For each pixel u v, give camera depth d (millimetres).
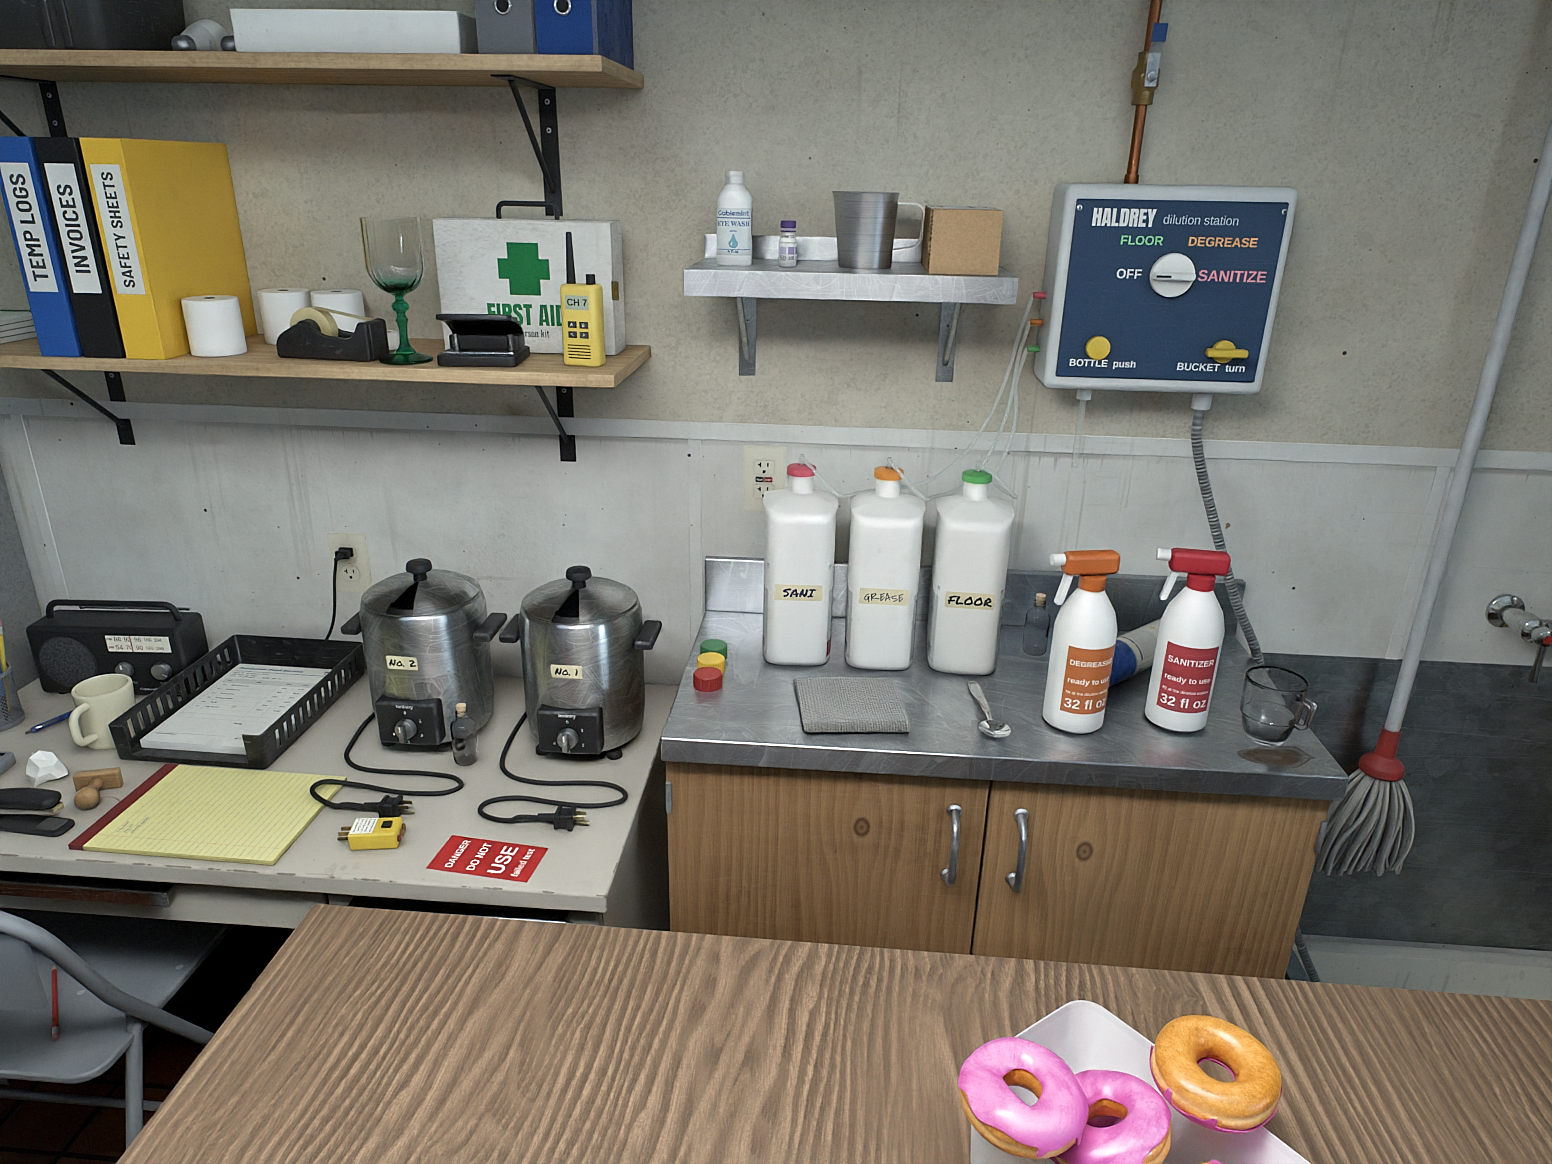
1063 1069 836
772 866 1501
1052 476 1702
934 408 1676
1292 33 1438
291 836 1434
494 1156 909
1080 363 1515
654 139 1559
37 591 1947
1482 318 1556
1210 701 1441
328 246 1660
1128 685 1575
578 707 1589
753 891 1521
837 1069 1004
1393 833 1791
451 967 1123
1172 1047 856
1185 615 1386
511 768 1621
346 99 1574
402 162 1602
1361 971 1966
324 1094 967
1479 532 1678
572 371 1446
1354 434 1636
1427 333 1571
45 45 1361
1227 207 1420
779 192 1572
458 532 1829
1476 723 1802
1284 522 1699
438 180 1607
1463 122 1461
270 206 1643
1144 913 1478
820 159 1550
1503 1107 975
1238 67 1459
